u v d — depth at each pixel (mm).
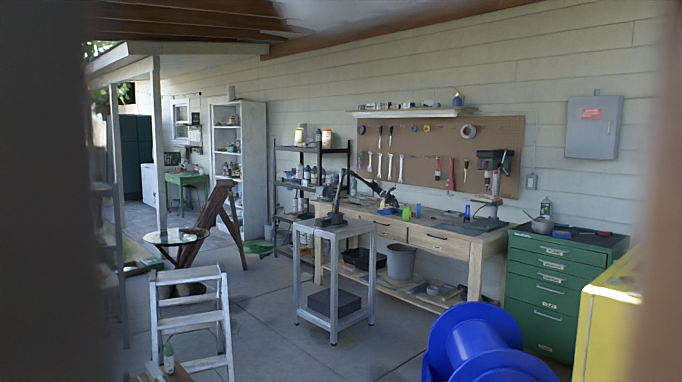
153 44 4454
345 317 3136
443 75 3569
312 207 5153
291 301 3760
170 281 2270
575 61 2778
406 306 3679
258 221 5825
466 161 3349
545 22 2899
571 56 2796
